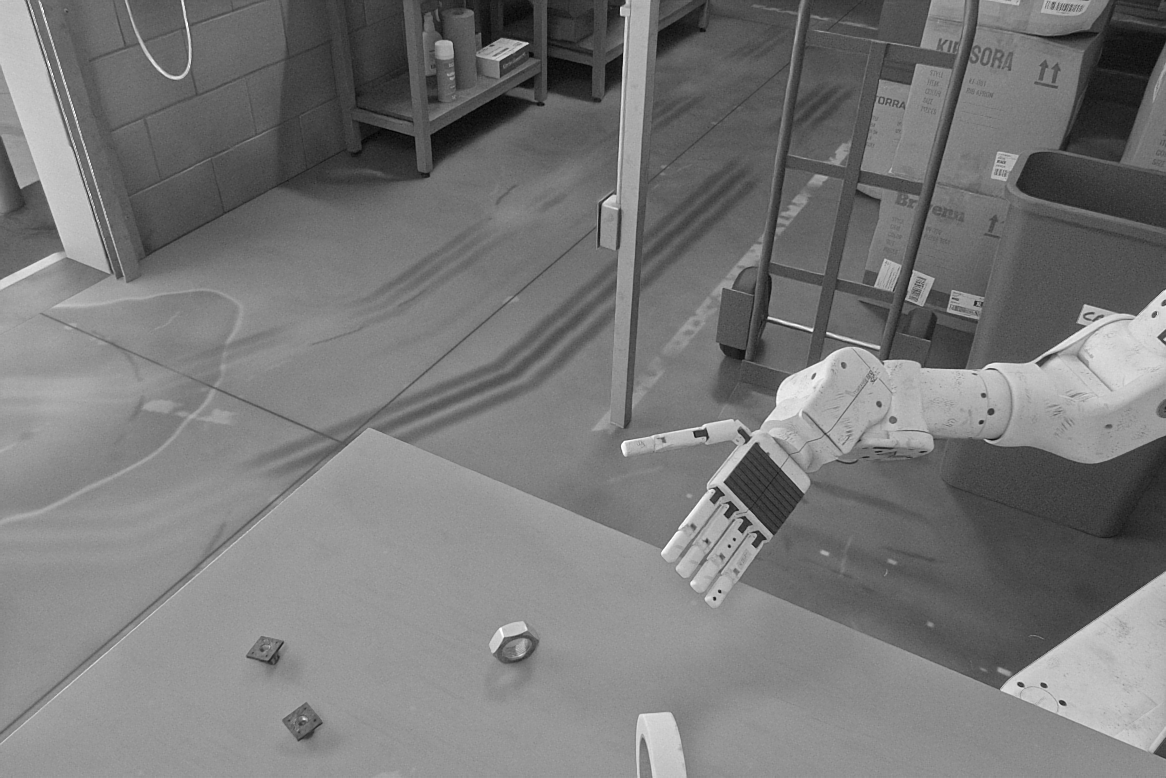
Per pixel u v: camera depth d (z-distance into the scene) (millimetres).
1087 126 4099
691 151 3786
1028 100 2430
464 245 3163
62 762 842
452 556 1040
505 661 928
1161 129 2127
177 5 2862
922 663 949
